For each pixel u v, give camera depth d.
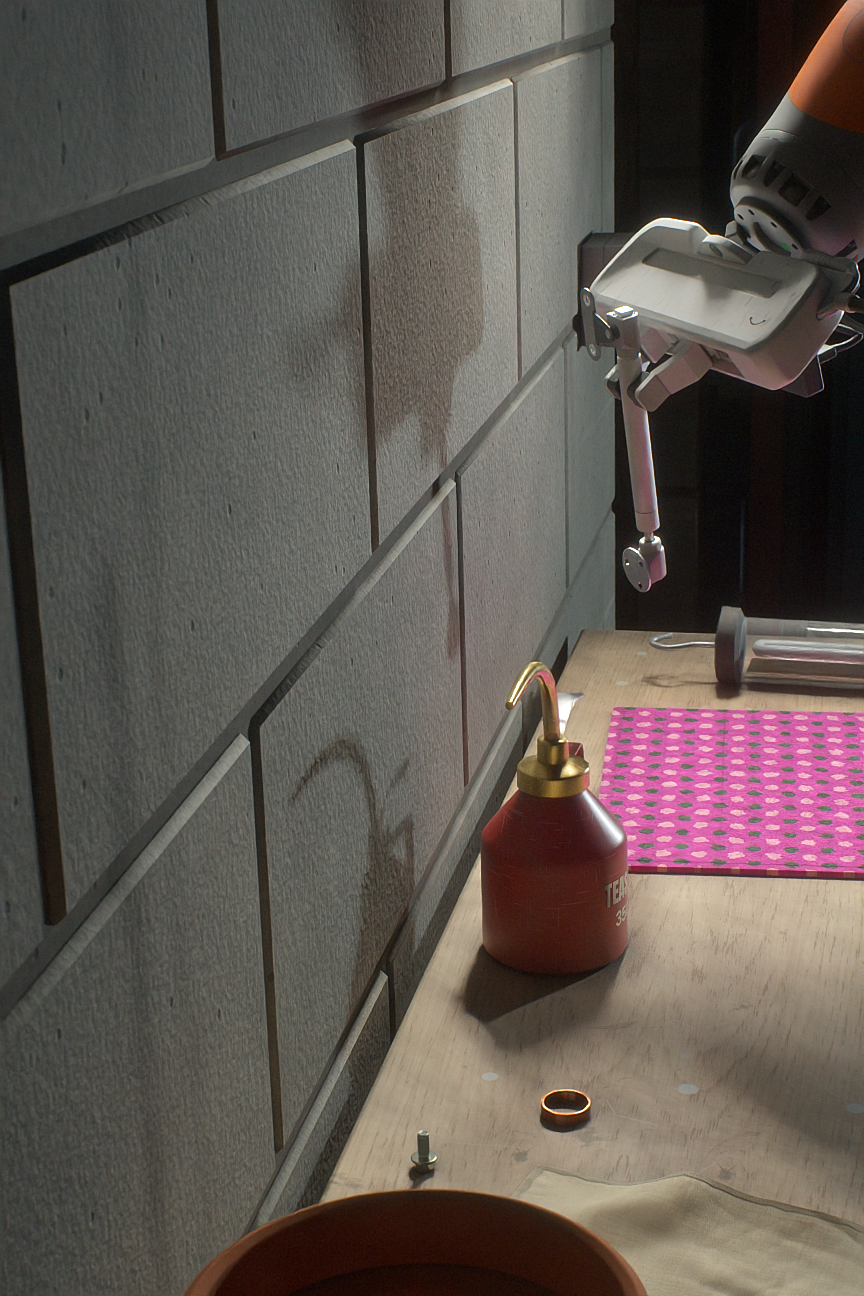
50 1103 0.692
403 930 1.227
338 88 1.002
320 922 1.030
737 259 1.309
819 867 1.326
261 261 0.888
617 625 3.083
